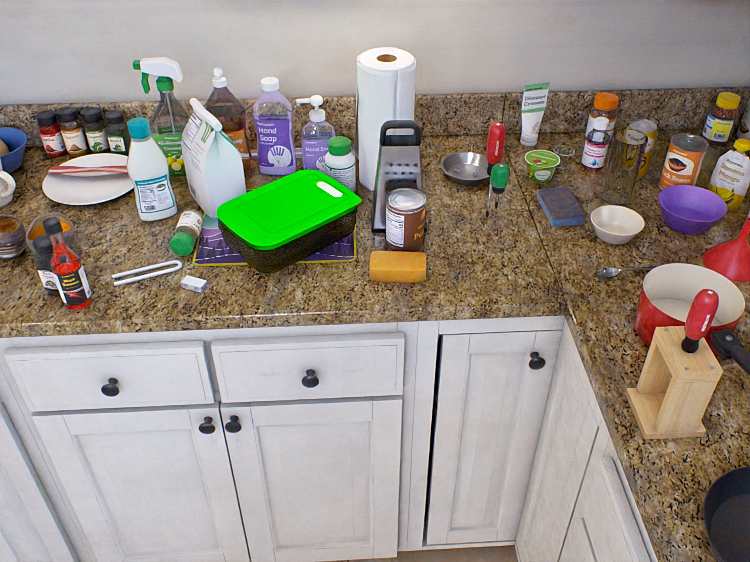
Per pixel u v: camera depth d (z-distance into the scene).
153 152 1.416
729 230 1.484
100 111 1.655
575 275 1.371
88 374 1.328
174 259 1.405
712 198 1.500
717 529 0.958
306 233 1.355
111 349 1.299
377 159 1.535
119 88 1.677
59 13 1.562
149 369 1.329
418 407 1.474
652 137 1.562
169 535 1.676
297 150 1.718
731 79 1.757
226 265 1.391
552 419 1.470
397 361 1.357
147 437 1.459
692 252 1.427
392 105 1.456
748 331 1.255
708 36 1.685
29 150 1.725
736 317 1.210
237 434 1.462
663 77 1.743
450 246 1.440
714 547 0.898
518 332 1.360
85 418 1.404
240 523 1.661
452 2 1.599
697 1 1.631
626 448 1.065
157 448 1.476
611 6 1.626
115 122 1.647
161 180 1.454
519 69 1.707
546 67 1.708
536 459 1.590
